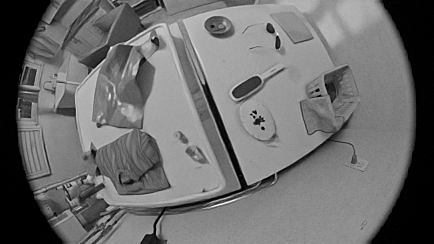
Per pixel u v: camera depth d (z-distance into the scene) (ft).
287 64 1.314
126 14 2.611
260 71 1.311
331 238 0.252
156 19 4.709
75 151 2.642
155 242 0.771
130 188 0.978
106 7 2.442
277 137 1.282
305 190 1.061
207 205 1.619
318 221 0.533
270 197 1.295
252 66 1.313
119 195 1.013
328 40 1.348
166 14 4.717
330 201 0.646
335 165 1.067
